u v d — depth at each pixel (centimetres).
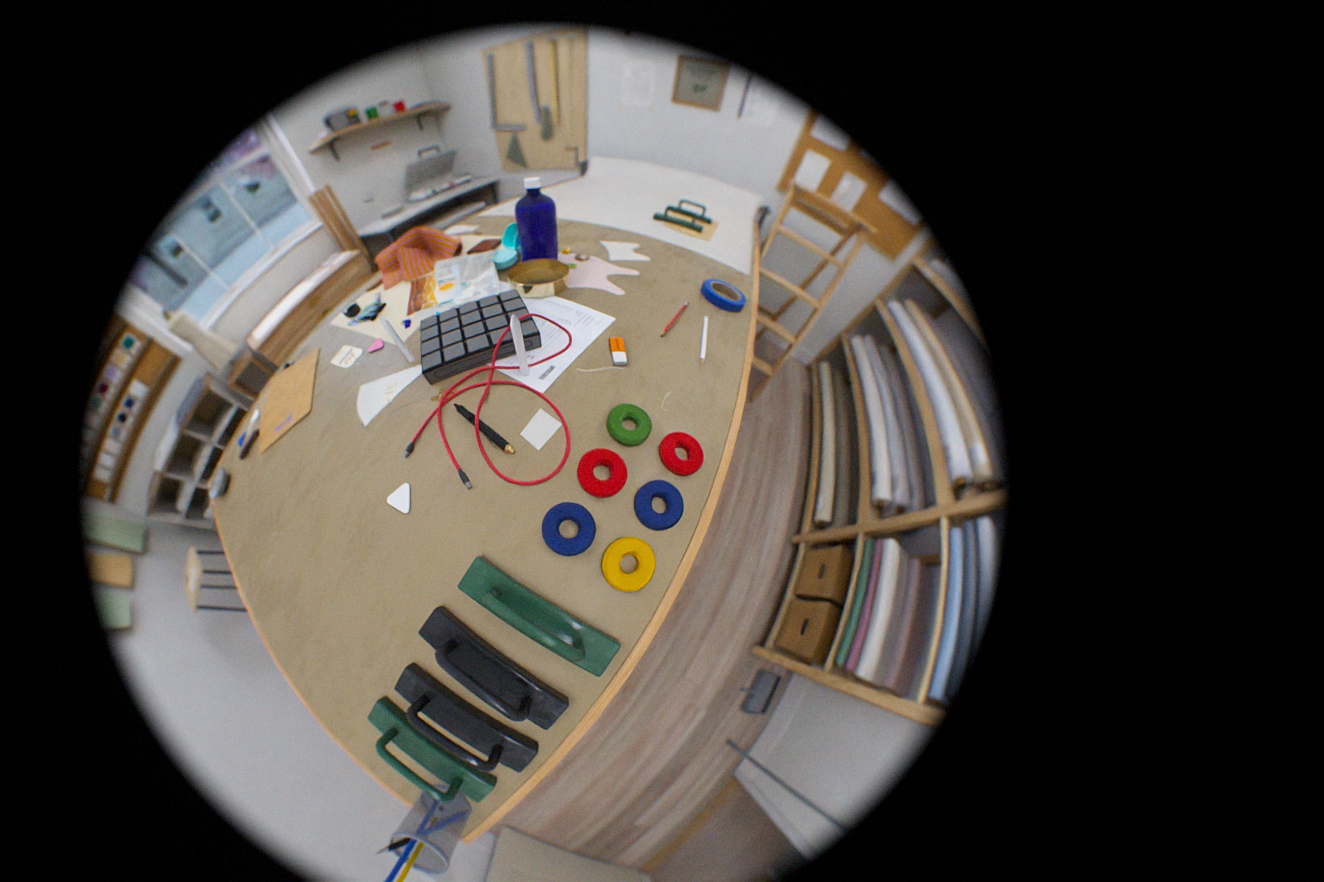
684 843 49.9
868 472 63.6
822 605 65.7
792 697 71.1
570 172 111.8
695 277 45.4
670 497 28.5
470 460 33.7
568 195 74.2
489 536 30.3
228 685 51.8
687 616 100.4
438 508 31.9
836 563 68.5
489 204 162.8
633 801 68.4
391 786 18.9
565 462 32.5
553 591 27.8
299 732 63.6
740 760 67.9
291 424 40.4
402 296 50.7
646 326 39.5
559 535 28.4
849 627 47.0
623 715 88.0
